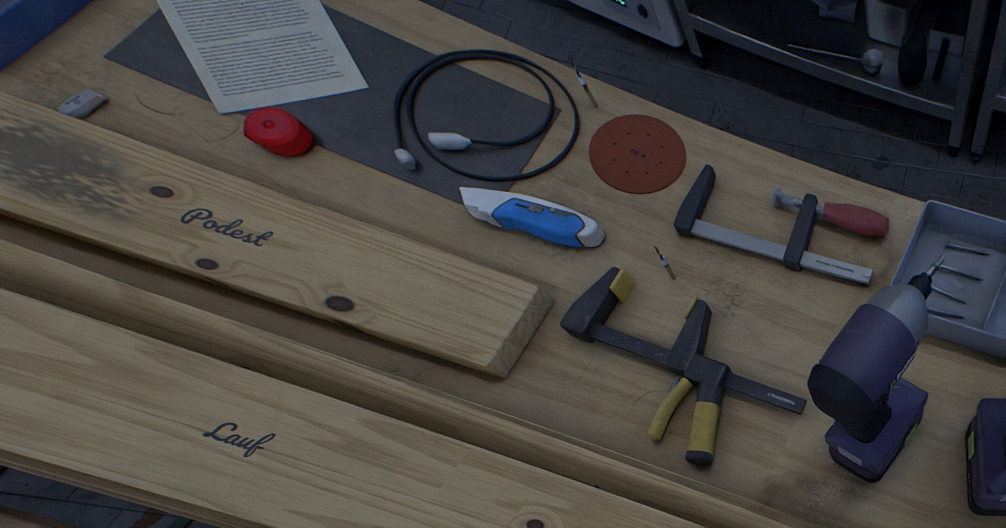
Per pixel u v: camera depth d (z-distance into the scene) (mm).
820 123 1771
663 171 691
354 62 721
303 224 625
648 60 1831
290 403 506
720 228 655
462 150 692
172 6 732
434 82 719
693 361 586
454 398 568
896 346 366
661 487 511
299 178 675
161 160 642
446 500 480
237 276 605
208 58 714
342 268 611
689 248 660
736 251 660
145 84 703
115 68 707
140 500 565
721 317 632
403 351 614
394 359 611
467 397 598
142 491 539
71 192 627
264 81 708
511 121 707
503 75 727
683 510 504
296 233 622
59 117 652
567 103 719
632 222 670
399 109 706
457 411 534
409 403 537
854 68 1641
